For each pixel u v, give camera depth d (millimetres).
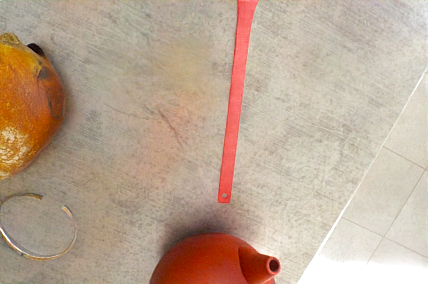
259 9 247
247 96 258
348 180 278
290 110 263
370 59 260
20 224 265
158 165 264
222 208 274
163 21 243
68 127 253
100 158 259
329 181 277
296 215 280
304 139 268
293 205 278
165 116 257
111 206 267
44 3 235
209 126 261
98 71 247
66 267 274
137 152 260
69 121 252
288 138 267
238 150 266
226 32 248
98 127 255
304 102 263
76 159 258
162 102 255
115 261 277
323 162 273
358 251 1289
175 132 260
